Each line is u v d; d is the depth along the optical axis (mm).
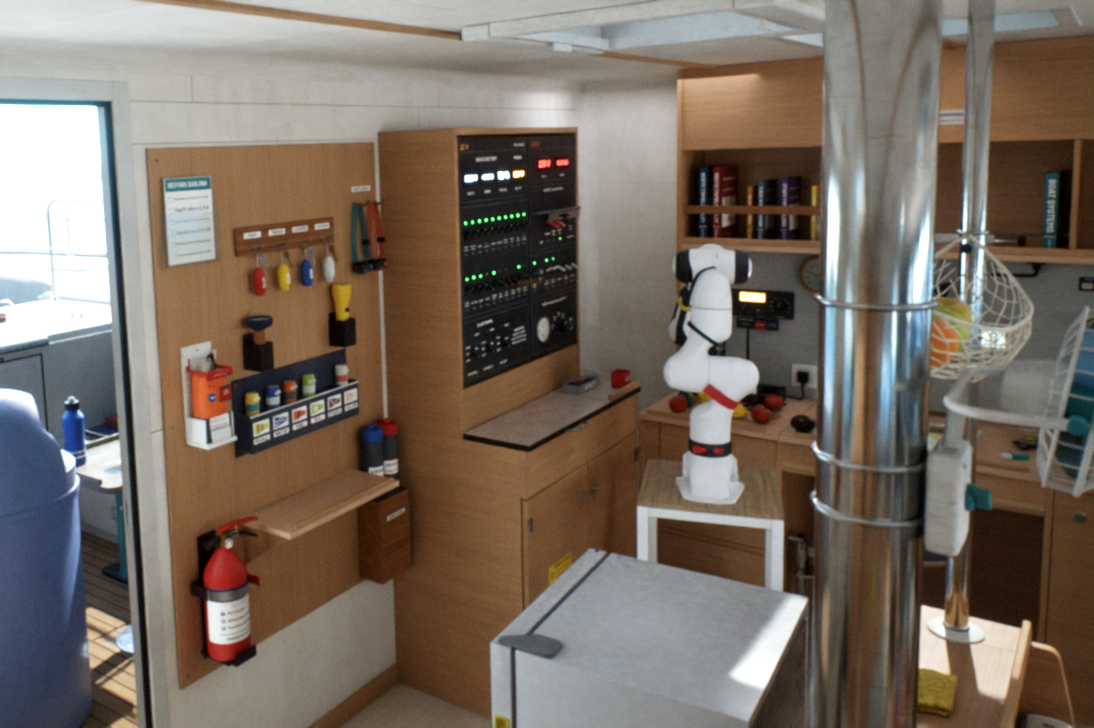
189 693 2429
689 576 1971
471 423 2901
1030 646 1577
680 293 3040
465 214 2818
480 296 2907
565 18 1836
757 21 2103
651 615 1816
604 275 4031
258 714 2632
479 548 2865
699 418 2732
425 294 2879
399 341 2964
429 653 3038
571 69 3305
